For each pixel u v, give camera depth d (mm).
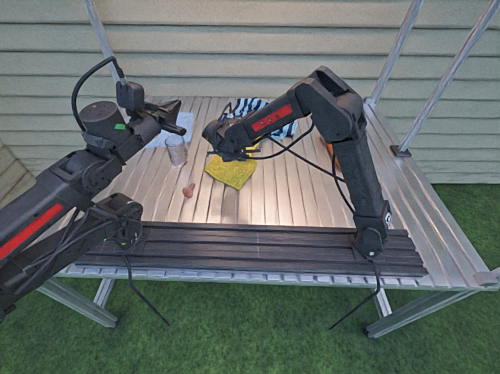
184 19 1014
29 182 1693
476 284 579
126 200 524
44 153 1566
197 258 582
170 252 585
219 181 805
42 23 1032
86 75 381
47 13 998
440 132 1453
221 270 580
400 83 1234
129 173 826
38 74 1181
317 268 561
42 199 358
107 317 1063
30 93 1255
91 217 477
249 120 517
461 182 1791
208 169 812
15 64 1150
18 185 1615
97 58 1136
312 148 932
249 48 1100
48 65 1154
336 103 395
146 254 582
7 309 364
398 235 633
